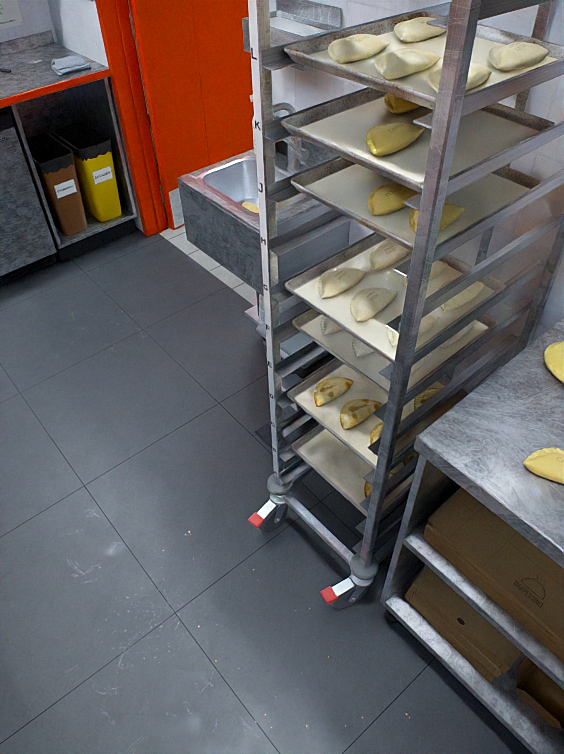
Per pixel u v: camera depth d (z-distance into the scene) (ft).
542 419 3.383
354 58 2.798
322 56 2.905
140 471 6.730
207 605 5.593
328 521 6.224
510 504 2.985
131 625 5.461
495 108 3.282
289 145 5.608
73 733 4.794
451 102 2.141
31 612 5.554
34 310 8.894
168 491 6.530
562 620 3.497
